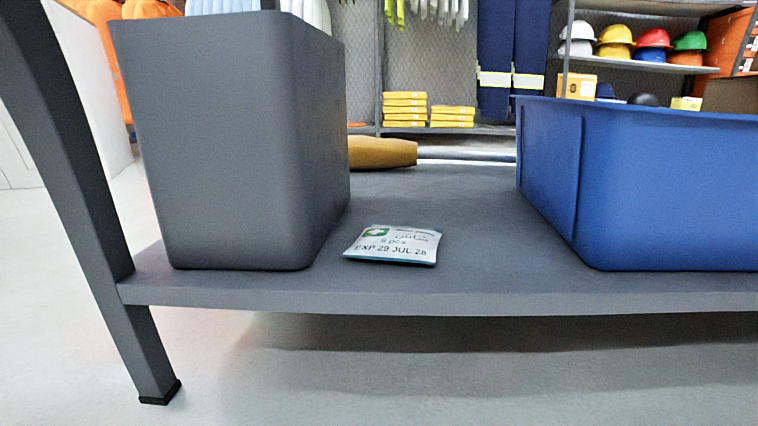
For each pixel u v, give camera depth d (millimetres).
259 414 406
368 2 2296
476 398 438
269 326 568
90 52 1602
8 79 252
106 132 1633
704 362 477
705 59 2249
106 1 1907
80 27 1544
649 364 480
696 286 338
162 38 269
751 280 349
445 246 426
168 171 318
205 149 310
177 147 309
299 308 340
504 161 790
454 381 466
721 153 300
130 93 288
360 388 453
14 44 242
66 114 276
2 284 666
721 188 316
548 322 583
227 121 299
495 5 2068
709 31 2211
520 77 2261
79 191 291
